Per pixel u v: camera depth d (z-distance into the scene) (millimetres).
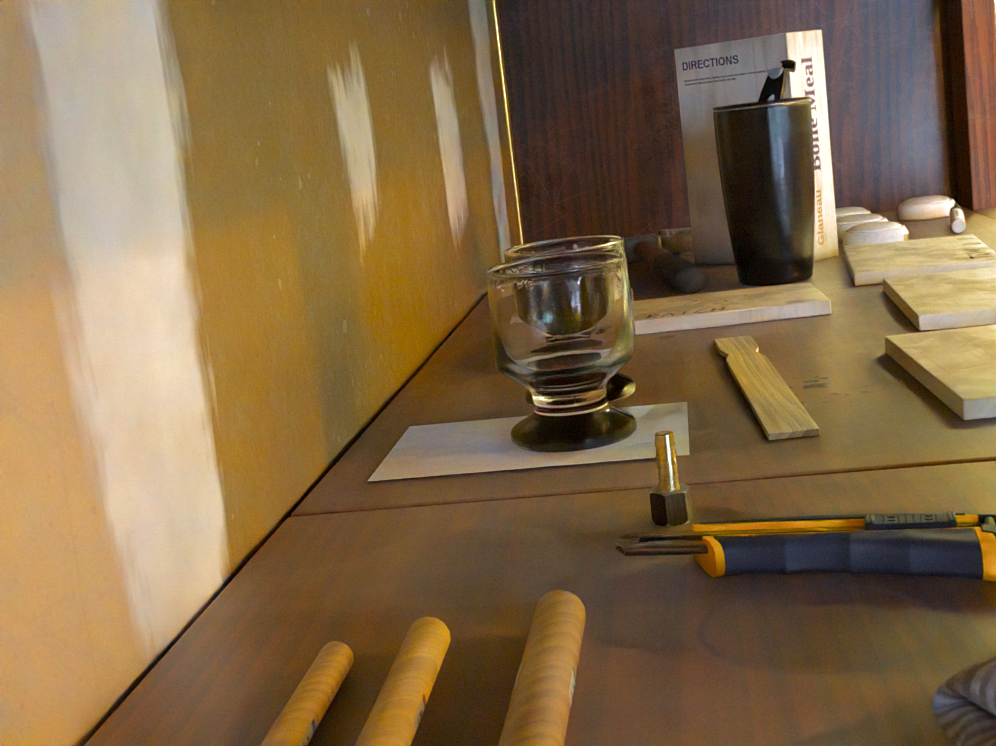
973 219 1614
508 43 1834
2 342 452
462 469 758
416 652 471
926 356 853
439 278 1248
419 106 1231
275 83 791
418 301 1143
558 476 727
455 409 923
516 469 752
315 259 840
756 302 1136
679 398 875
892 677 442
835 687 440
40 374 476
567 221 1870
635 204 1854
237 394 676
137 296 562
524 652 461
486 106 1659
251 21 756
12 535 446
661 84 1819
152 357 571
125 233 556
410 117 1184
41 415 474
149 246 579
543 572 581
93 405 513
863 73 1783
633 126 1834
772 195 1268
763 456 718
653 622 512
